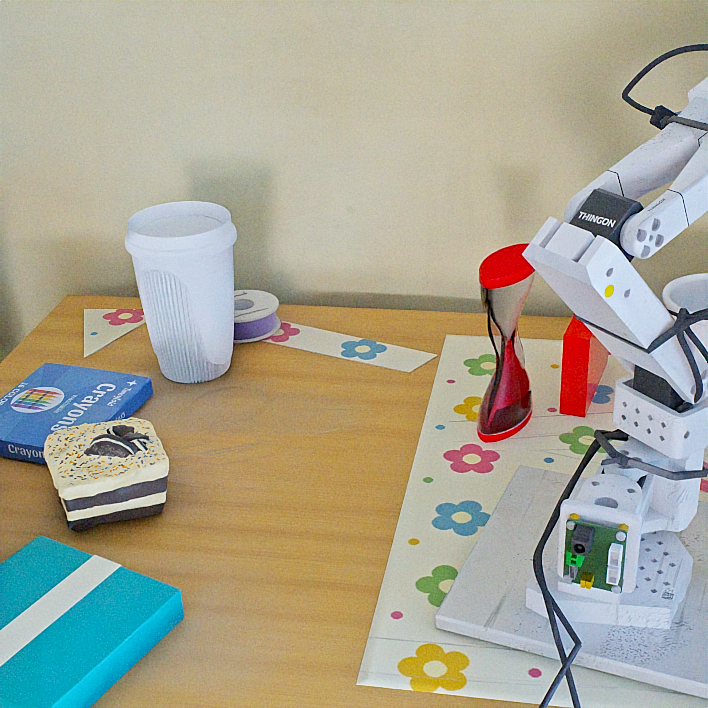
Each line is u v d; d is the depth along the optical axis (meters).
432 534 0.750
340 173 1.055
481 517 0.765
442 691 0.623
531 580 0.664
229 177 1.078
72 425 0.859
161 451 0.777
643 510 0.654
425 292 1.095
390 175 1.047
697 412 0.642
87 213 1.124
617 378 0.930
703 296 0.921
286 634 0.669
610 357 0.963
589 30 0.955
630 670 0.620
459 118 1.010
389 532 0.754
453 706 0.613
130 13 1.022
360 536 0.752
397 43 0.990
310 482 0.811
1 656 0.629
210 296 0.906
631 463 0.655
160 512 0.778
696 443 0.653
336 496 0.794
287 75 1.021
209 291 0.903
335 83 1.017
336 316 1.056
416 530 0.755
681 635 0.639
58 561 0.704
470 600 0.673
